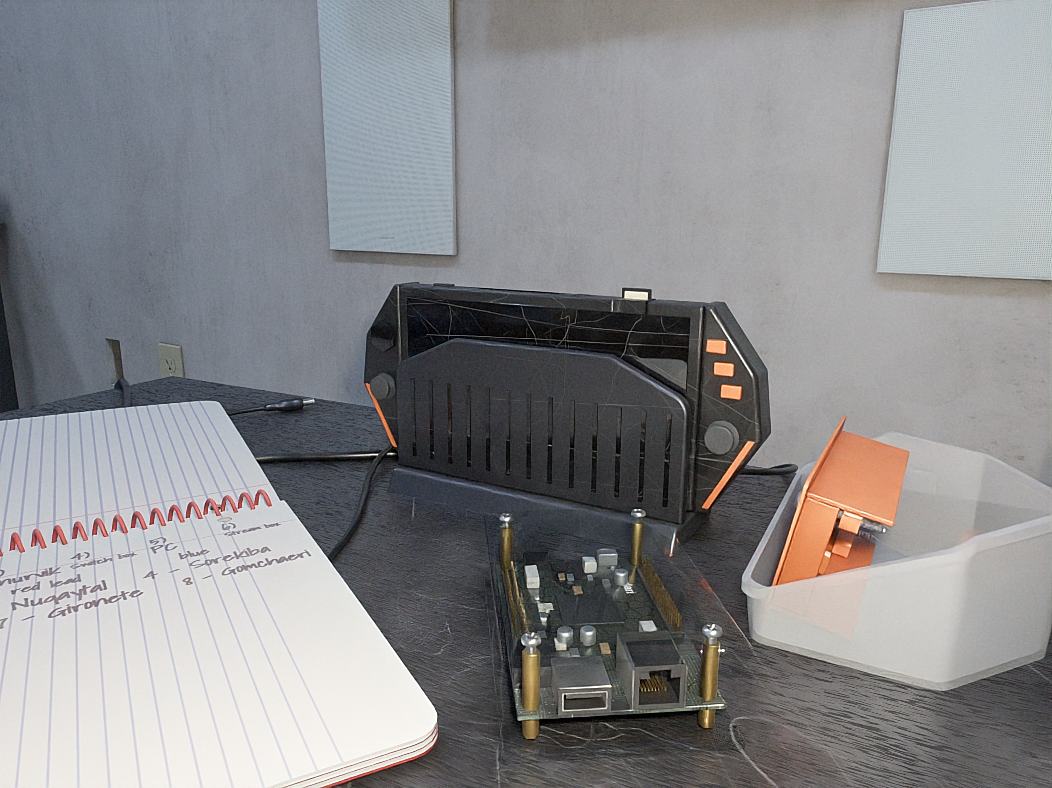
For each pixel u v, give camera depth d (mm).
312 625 287
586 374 381
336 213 1156
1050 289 698
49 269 1665
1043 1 656
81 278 1600
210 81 1266
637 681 232
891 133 737
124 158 1437
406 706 242
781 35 781
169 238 1408
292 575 326
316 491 449
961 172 712
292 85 1166
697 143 848
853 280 787
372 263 1146
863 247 776
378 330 451
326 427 577
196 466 461
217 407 570
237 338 1355
